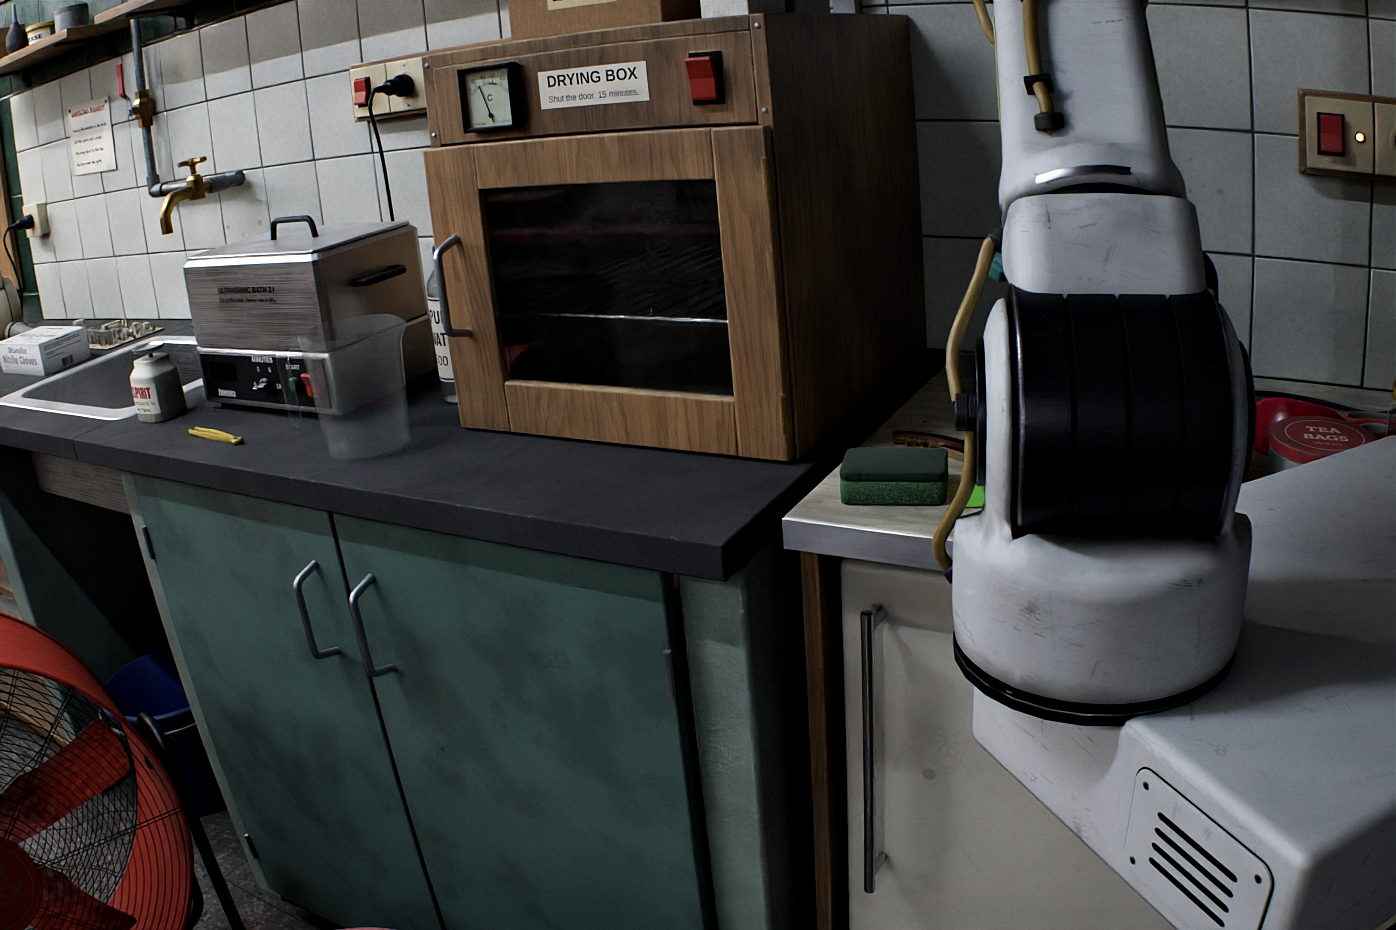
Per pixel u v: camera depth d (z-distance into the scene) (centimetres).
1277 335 122.9
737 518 101.2
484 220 119.4
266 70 185.3
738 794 111.8
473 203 118.7
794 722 116.0
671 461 115.9
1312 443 86.6
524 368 138.5
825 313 115.7
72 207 231.2
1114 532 41.6
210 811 198.8
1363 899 34.8
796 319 109.5
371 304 140.4
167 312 224.0
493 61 113.0
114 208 222.3
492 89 113.3
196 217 208.5
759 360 109.1
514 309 135.4
